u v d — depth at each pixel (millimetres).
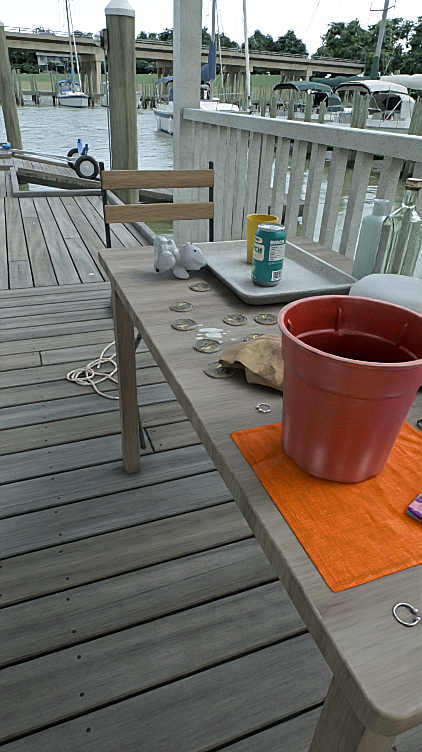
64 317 2593
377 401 442
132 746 909
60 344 2318
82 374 2084
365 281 788
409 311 514
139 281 1031
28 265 3319
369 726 335
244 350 686
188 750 907
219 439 570
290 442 524
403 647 361
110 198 5267
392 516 473
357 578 410
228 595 1207
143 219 1703
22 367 2115
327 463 497
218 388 669
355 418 455
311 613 387
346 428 464
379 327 543
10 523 1361
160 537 1338
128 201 5465
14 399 1899
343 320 555
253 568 1262
